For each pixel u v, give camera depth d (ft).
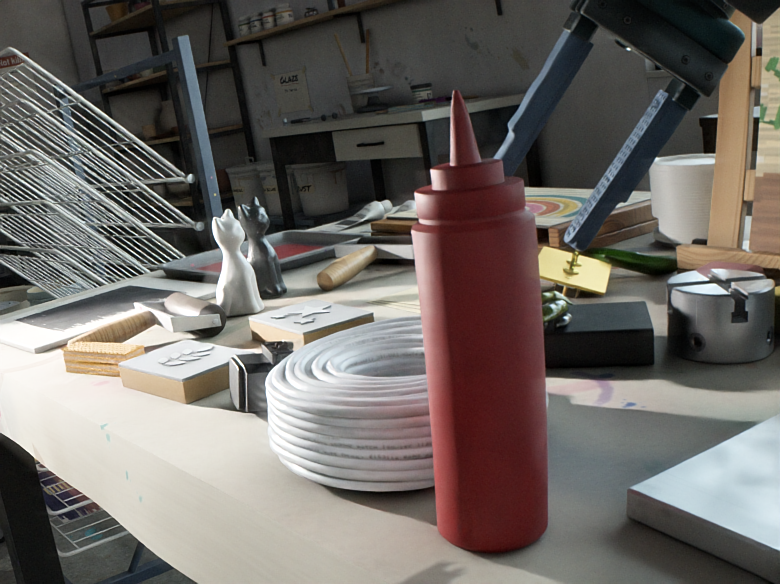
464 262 1.128
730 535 1.050
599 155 8.845
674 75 1.233
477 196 1.095
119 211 5.360
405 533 1.406
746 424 1.423
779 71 2.010
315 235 4.093
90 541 7.449
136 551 5.887
